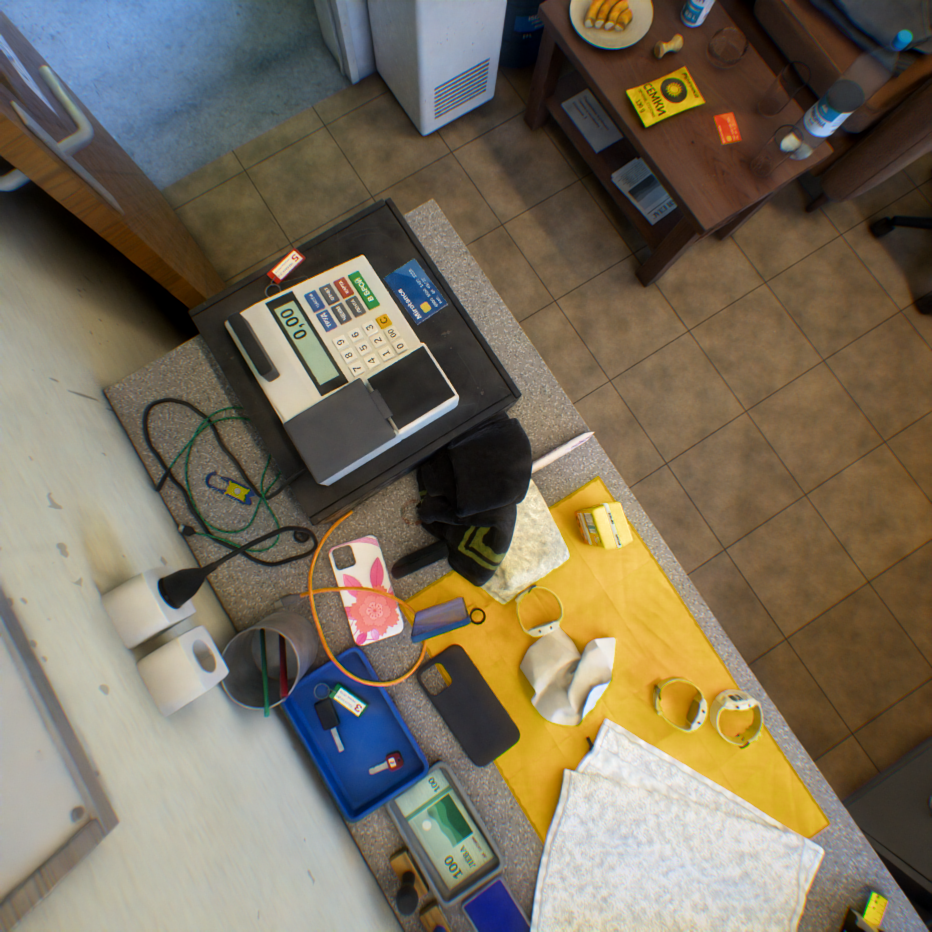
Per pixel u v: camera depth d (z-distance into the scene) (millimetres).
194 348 846
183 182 1866
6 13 1952
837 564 1697
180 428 828
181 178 1868
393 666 782
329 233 773
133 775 467
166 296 1591
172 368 841
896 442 1752
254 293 760
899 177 1881
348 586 787
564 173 1877
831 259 1838
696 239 1542
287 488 817
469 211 1856
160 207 1504
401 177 1872
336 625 789
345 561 802
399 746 764
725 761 764
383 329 715
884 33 1399
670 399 1768
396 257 768
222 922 466
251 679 735
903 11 1399
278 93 1915
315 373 683
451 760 764
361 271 730
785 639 1664
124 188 1089
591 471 823
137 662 551
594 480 819
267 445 730
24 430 603
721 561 1696
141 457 822
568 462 824
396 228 774
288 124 1898
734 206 1401
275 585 797
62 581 522
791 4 1503
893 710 1637
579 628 790
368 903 697
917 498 1727
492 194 1865
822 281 1827
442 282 766
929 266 1836
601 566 802
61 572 528
